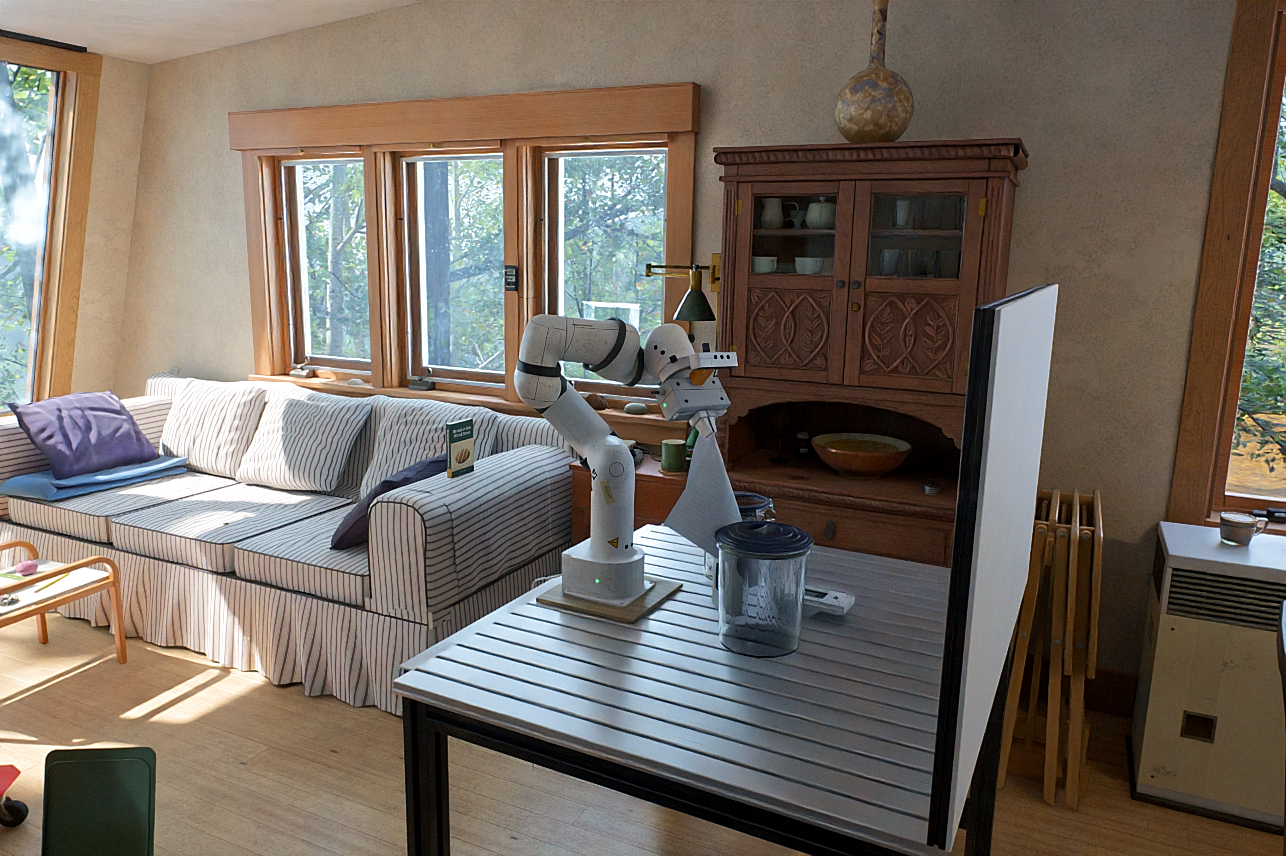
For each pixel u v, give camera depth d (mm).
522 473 2954
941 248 2718
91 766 1669
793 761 1151
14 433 3472
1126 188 2510
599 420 1731
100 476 3480
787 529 1472
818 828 1062
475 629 1536
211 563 2966
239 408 3742
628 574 1633
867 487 2597
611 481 1612
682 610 1626
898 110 2473
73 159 3937
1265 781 2180
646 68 3063
